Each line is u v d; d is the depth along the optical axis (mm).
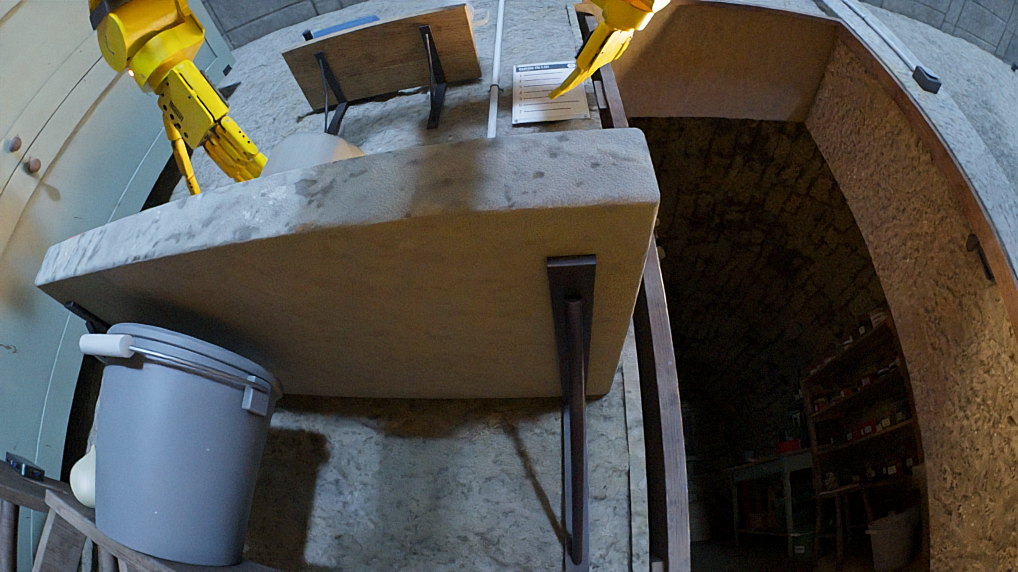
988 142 700
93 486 280
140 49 270
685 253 3089
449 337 381
